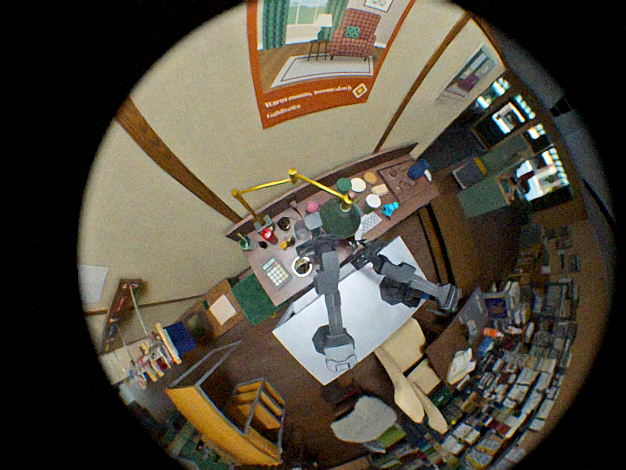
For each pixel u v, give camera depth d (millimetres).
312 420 1374
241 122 258
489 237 2538
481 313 1251
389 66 267
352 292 874
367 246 617
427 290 509
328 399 1287
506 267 2653
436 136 1105
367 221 966
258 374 1356
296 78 221
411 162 1132
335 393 1393
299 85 248
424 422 1371
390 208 892
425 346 1355
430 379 1317
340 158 757
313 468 644
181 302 814
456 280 1590
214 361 1228
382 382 1672
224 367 1252
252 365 1360
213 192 398
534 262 2098
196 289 890
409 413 650
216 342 1289
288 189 741
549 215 2275
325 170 791
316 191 897
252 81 167
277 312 1536
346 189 851
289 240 784
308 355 769
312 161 644
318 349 779
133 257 209
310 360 767
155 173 157
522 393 593
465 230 1735
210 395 1070
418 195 1099
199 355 1176
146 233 233
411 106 544
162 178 188
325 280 403
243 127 277
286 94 257
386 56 220
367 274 907
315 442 1279
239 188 486
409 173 1050
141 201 159
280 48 116
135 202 139
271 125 332
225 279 1190
